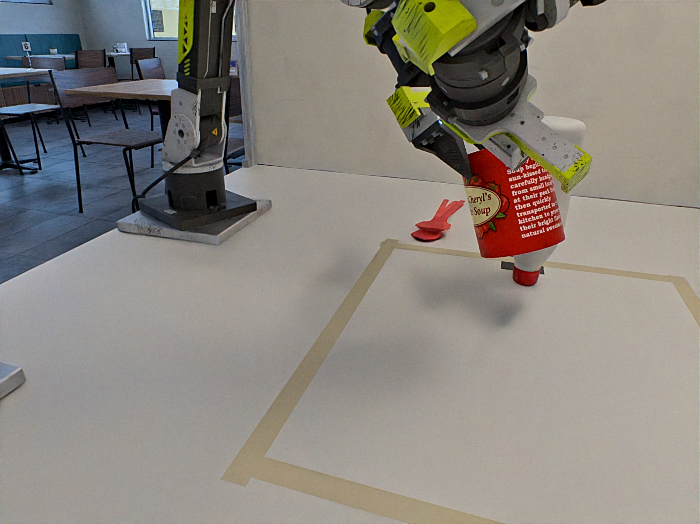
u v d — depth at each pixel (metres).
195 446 0.377
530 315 0.561
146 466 0.358
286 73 1.064
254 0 1.025
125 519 0.319
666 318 0.560
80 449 0.371
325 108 1.074
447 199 0.945
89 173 3.852
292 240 0.751
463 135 0.373
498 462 0.367
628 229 0.818
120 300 0.577
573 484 0.350
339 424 0.401
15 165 3.859
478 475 0.356
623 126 0.916
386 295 0.599
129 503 0.330
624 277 0.654
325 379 0.452
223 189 0.803
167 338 0.508
